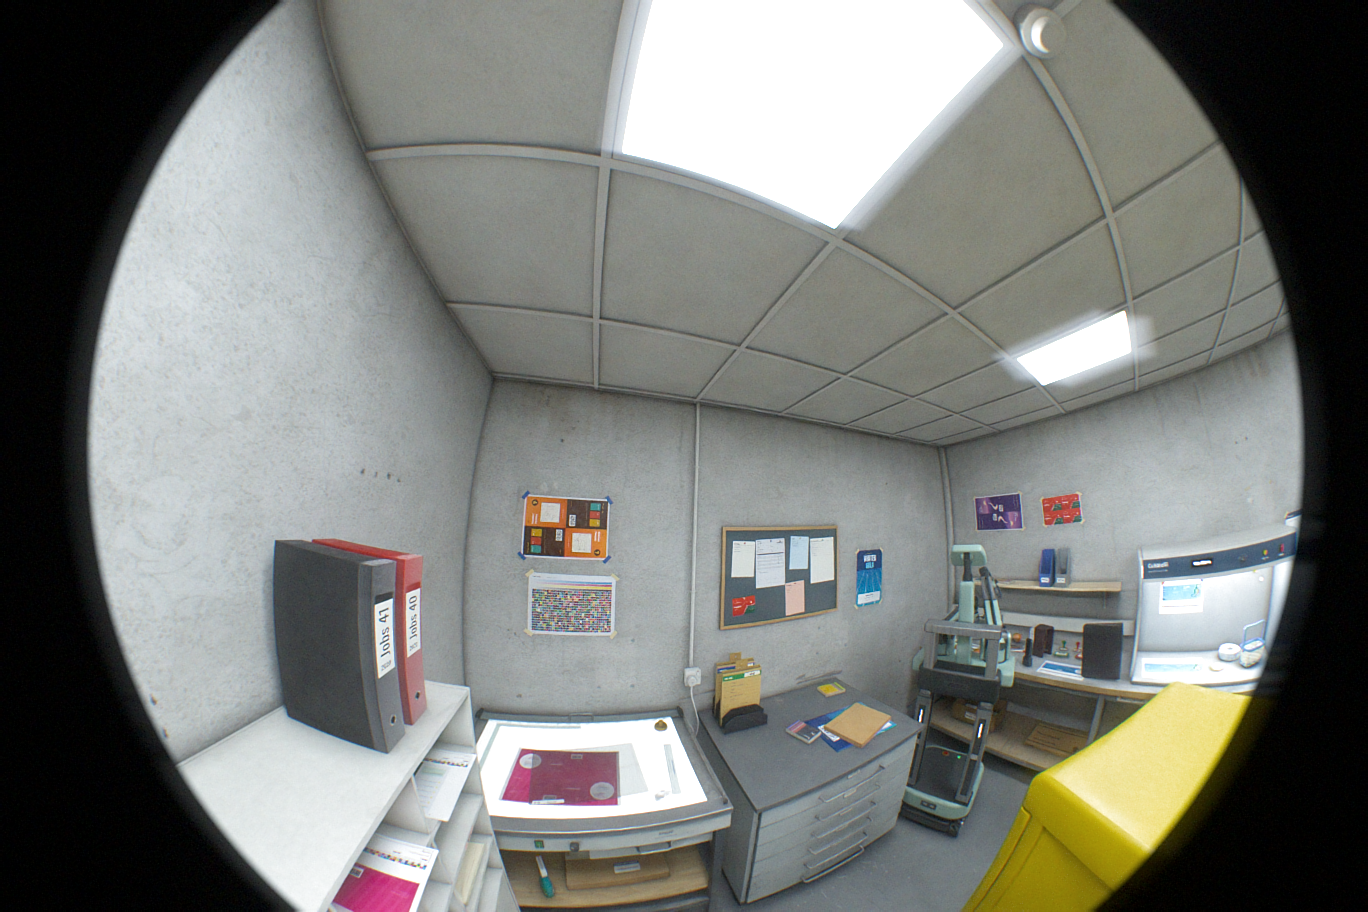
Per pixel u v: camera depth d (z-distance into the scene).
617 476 1.566
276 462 0.288
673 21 0.220
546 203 0.565
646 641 1.410
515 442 1.431
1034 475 1.677
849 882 0.581
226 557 0.157
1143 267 0.308
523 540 1.340
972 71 0.186
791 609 1.689
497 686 1.114
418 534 0.835
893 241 0.623
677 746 1.031
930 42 0.173
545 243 0.685
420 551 0.842
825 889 0.574
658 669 1.389
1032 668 1.071
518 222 0.605
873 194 0.501
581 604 1.356
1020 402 1.425
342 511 0.479
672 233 0.681
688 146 0.445
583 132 0.412
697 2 0.190
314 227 0.262
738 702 1.293
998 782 0.844
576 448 1.529
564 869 0.605
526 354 1.262
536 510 1.393
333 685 0.239
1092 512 1.190
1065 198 0.314
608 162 0.475
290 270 0.244
